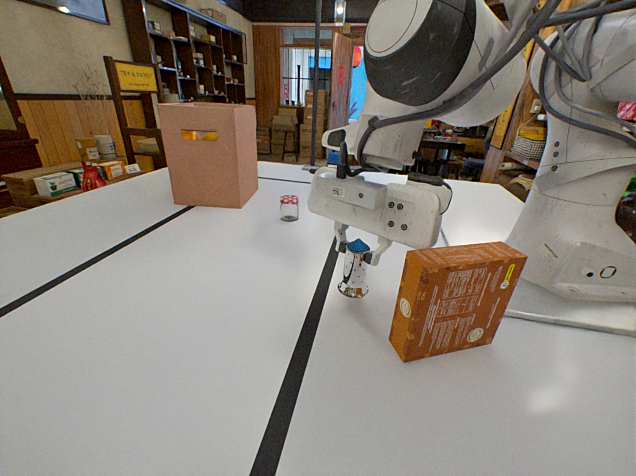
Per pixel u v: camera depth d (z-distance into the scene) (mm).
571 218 431
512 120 3115
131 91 1534
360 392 295
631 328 387
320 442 251
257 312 395
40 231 578
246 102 5825
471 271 294
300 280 469
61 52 2476
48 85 2415
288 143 6019
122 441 244
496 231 692
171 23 3607
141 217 664
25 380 289
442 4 203
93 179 1046
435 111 270
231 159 687
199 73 4232
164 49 3404
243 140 720
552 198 442
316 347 345
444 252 307
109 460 231
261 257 528
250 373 309
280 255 538
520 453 251
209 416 266
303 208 769
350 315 399
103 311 383
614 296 438
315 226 666
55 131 2504
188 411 269
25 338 336
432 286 288
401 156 353
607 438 266
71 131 2632
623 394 308
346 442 252
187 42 3609
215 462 233
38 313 373
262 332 363
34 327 352
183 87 3926
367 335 367
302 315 394
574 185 417
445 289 295
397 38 220
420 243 351
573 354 355
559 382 318
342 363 326
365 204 330
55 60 2440
